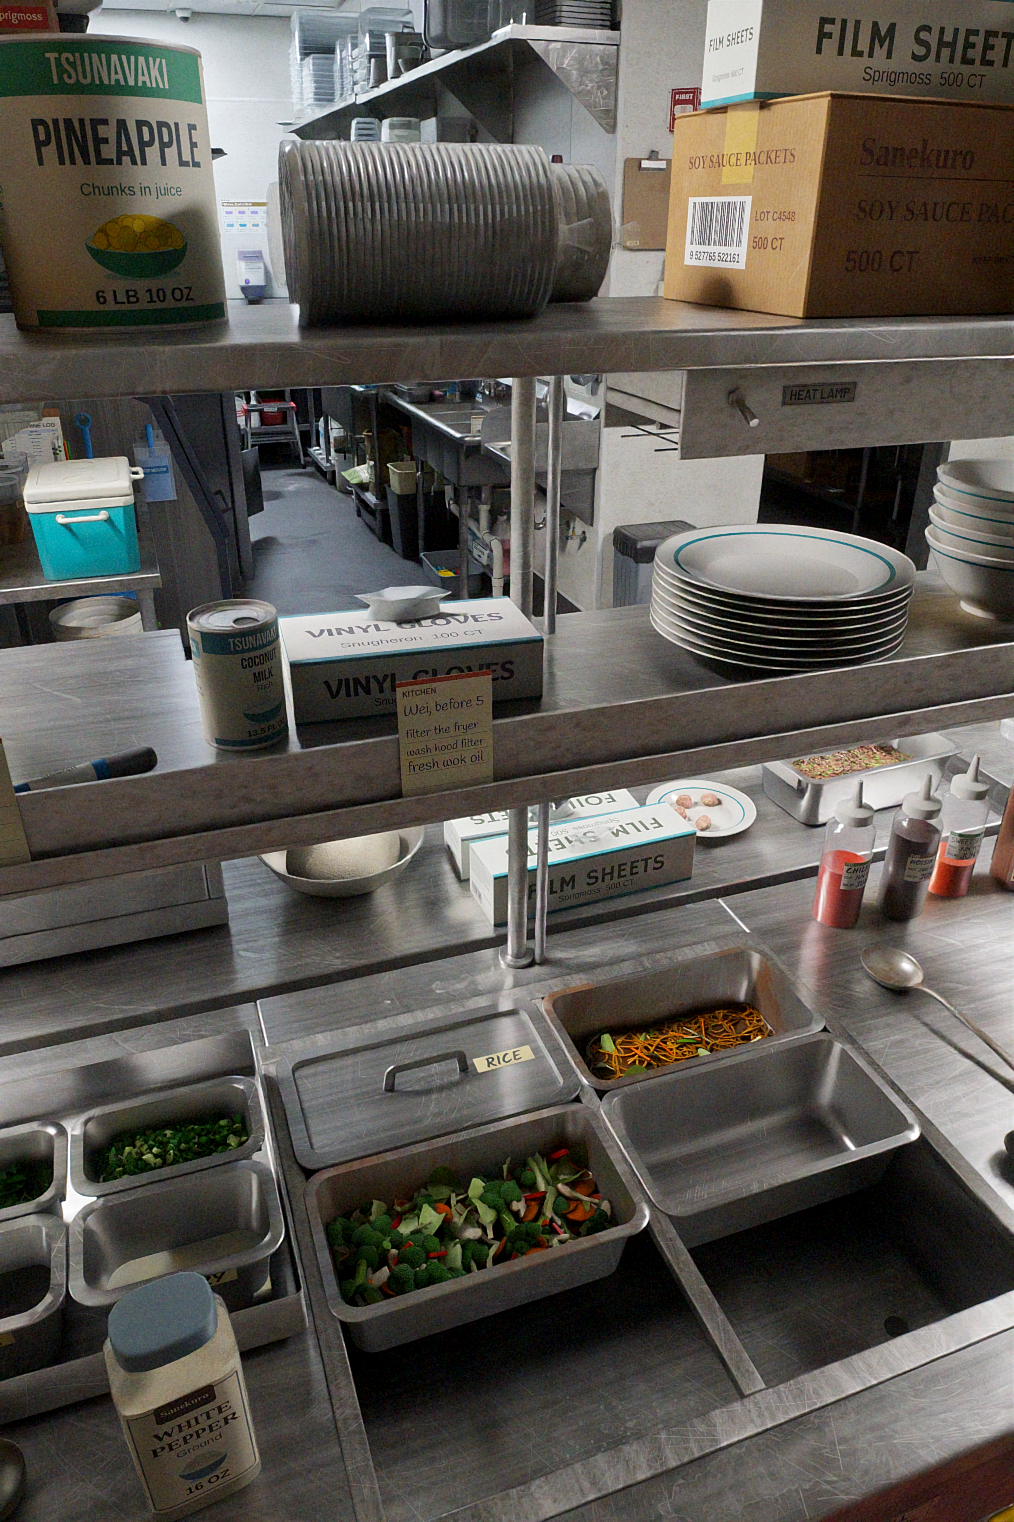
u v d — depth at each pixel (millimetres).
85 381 629
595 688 1002
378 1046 1216
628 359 740
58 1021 1255
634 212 3877
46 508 2666
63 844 753
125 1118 987
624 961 1362
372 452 6085
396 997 1298
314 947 1386
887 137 779
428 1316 966
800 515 6864
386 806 820
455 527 6443
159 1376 721
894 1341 893
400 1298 927
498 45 3903
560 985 1315
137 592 2857
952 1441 820
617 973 1336
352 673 916
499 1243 1037
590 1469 801
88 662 1468
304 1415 840
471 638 951
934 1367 875
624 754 892
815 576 1072
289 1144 1087
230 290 8327
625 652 1085
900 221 815
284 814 804
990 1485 907
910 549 5181
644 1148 1187
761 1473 800
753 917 1448
